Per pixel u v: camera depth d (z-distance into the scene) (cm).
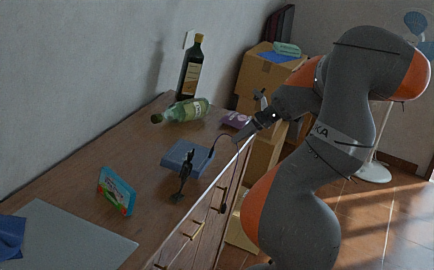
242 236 332.4
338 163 135.9
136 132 223.5
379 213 394.7
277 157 417.3
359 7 447.0
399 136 461.7
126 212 173.3
